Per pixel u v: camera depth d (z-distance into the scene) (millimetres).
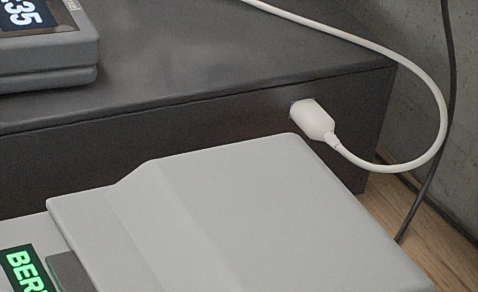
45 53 483
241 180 468
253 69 542
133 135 514
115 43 544
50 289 426
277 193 464
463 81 606
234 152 485
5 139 479
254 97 538
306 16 596
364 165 523
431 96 634
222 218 445
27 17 493
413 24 637
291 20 589
